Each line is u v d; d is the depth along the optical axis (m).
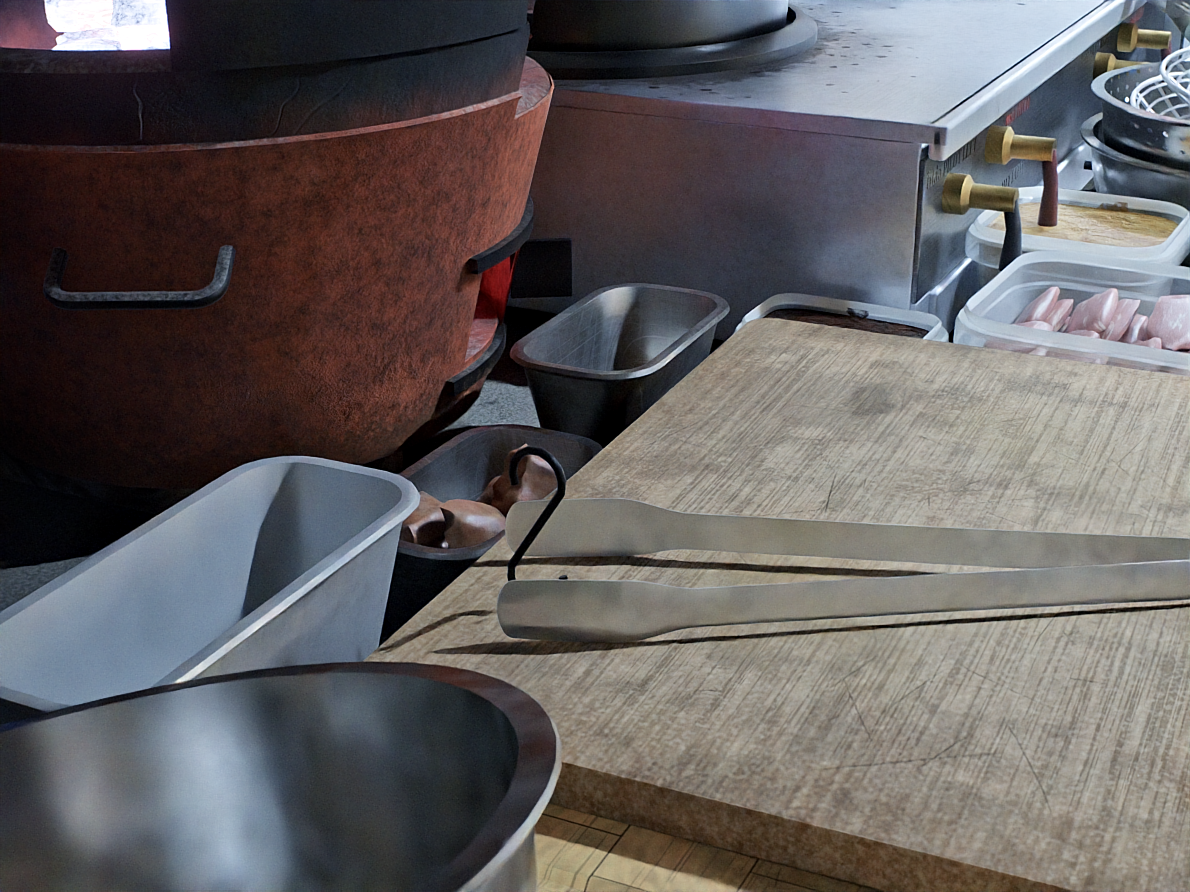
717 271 1.120
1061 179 1.386
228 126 0.779
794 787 0.553
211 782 0.504
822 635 0.644
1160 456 0.793
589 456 0.872
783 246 1.092
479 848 0.335
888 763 0.565
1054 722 0.587
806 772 0.561
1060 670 0.619
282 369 0.865
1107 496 0.753
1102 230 1.153
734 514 0.740
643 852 0.555
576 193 1.147
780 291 1.104
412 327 0.897
